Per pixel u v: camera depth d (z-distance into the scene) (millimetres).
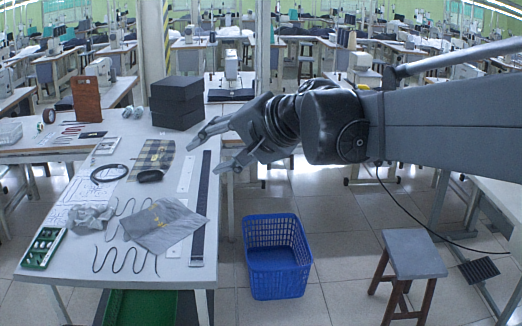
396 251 1736
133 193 1523
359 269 2285
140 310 1708
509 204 1473
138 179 1590
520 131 203
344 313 1963
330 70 7498
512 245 1624
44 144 2131
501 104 220
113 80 3483
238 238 2578
